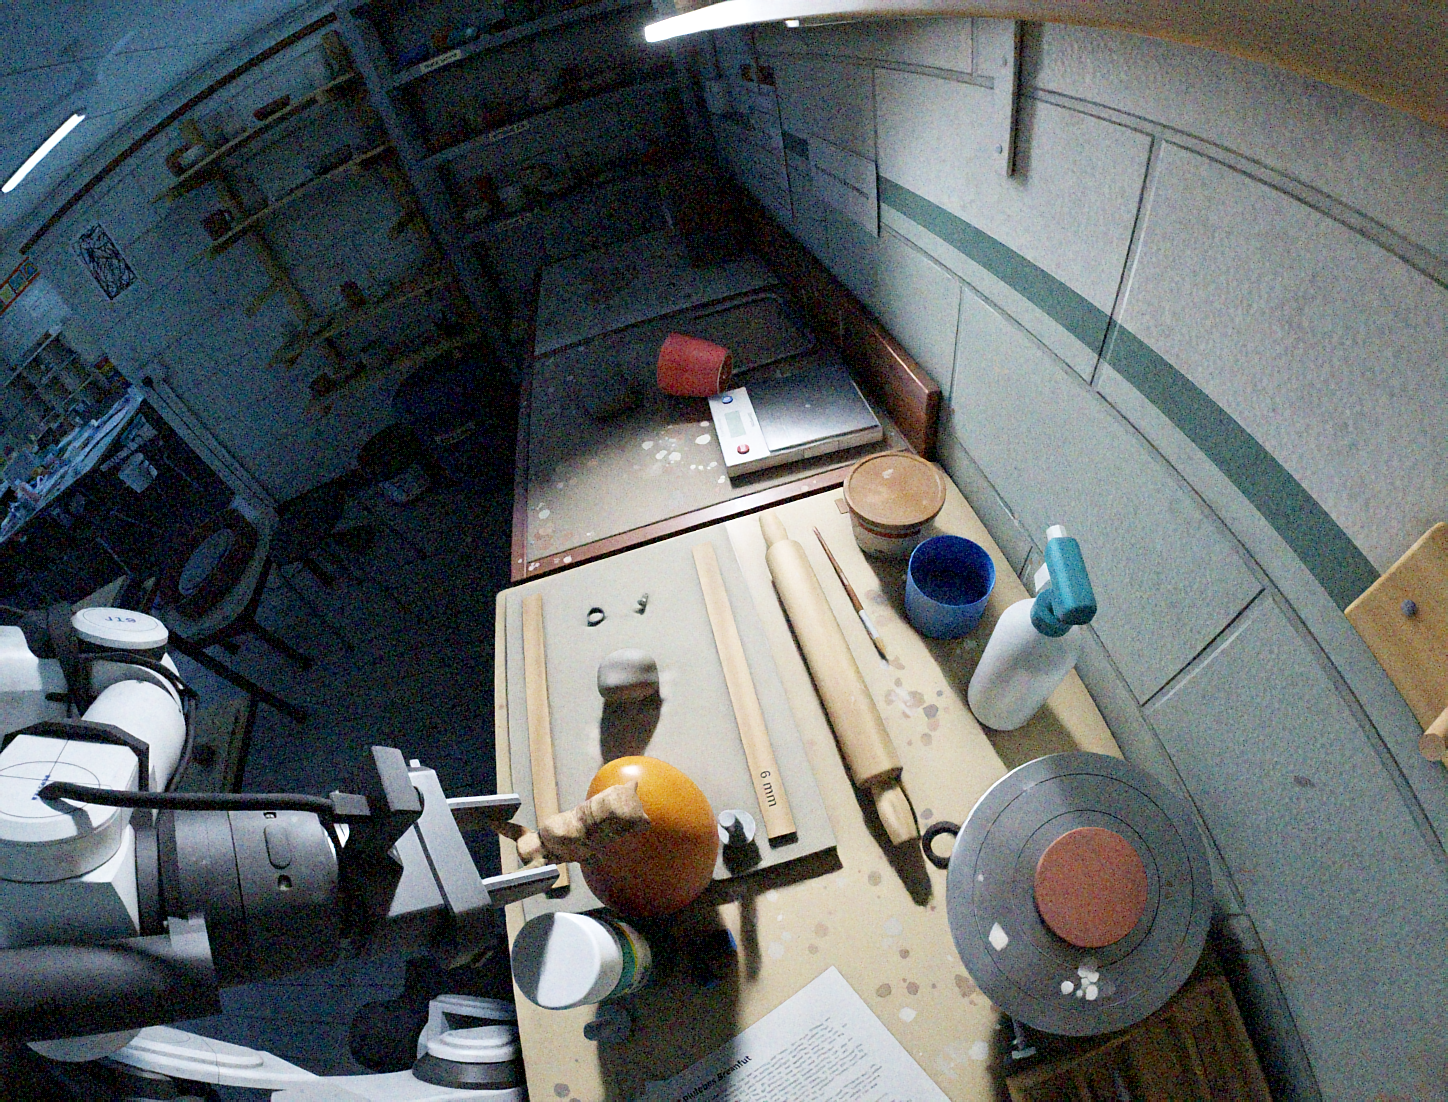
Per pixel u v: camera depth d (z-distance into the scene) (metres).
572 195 1.347
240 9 2.369
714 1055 0.357
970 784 0.459
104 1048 0.100
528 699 0.576
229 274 1.388
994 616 0.555
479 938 0.229
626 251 1.368
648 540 0.712
